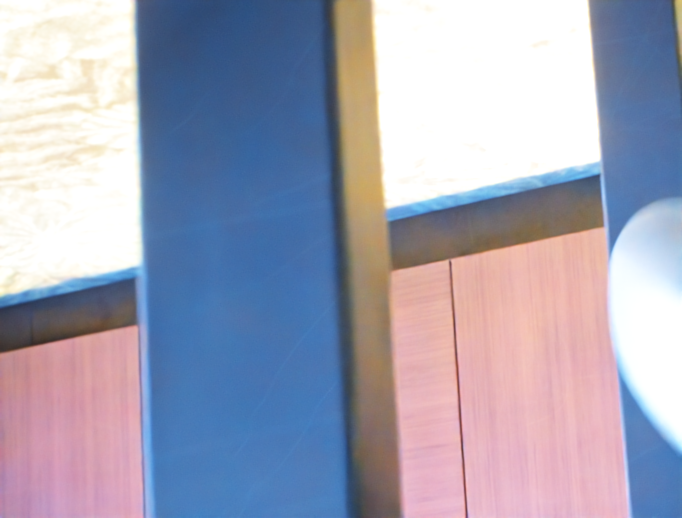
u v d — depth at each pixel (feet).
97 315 8.519
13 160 6.587
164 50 0.940
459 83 6.235
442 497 7.329
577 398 7.136
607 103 2.370
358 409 0.868
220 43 0.925
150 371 0.914
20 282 8.349
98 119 6.237
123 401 8.085
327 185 0.885
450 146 6.937
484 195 7.665
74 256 7.990
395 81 6.152
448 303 7.446
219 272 0.905
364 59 0.943
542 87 6.362
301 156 0.894
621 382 2.305
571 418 7.134
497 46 5.915
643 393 0.524
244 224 0.902
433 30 5.718
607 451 7.048
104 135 6.410
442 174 7.297
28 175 6.779
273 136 0.902
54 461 8.203
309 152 0.892
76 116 6.185
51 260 8.018
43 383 8.295
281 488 0.871
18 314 8.726
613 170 2.353
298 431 0.871
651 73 2.349
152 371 0.914
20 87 5.858
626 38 2.372
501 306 7.339
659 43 2.351
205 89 0.925
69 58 5.649
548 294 7.256
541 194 7.604
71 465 8.158
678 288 0.482
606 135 2.364
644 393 0.523
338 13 0.908
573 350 7.173
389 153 6.949
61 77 5.805
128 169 6.826
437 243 7.785
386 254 0.942
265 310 0.890
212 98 0.922
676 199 2.309
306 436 0.869
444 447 7.358
